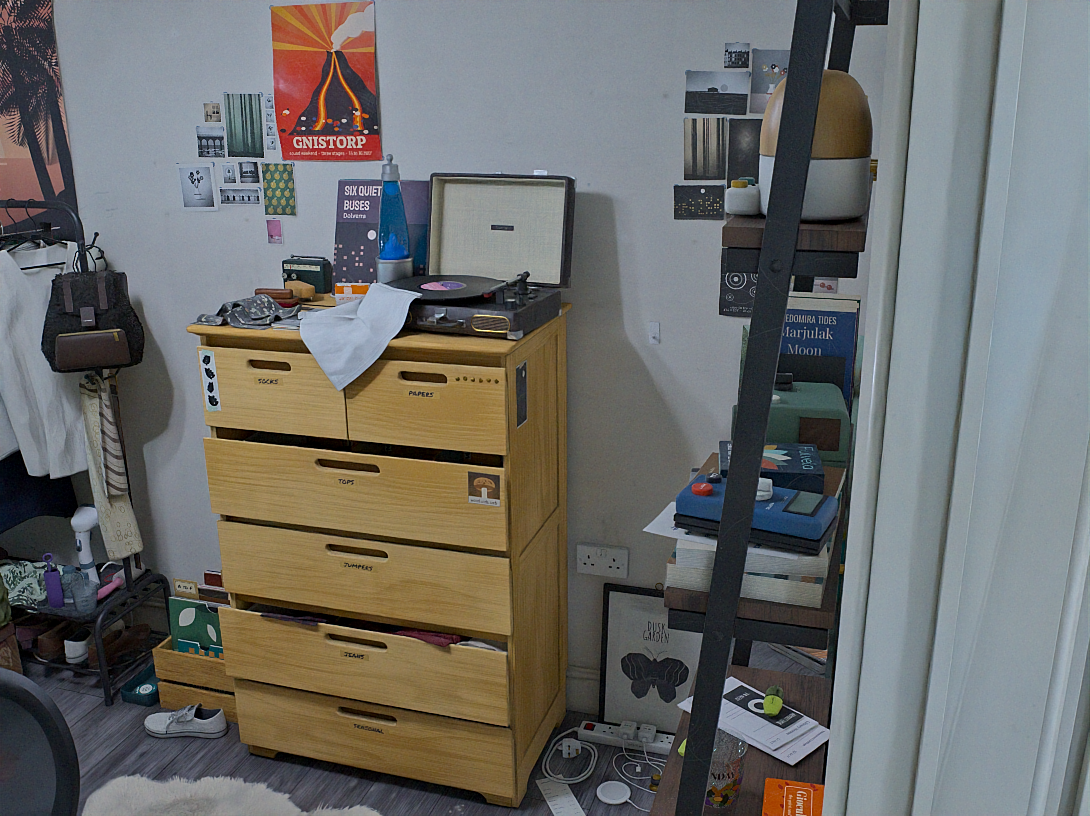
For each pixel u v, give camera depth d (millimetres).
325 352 2398
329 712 2730
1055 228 597
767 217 782
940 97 596
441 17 2623
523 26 2568
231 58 2829
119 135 3006
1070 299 606
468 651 2507
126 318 2852
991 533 660
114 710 3106
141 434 3301
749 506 853
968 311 625
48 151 3086
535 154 2654
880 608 697
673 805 1215
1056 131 582
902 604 691
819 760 1291
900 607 692
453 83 2664
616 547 2894
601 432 2823
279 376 2486
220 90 2867
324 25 2714
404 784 2774
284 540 2624
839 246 789
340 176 2834
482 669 2510
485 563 2465
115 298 2831
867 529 690
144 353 3205
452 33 2627
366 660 2608
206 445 2591
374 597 2591
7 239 3001
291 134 2829
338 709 2727
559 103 2598
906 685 707
